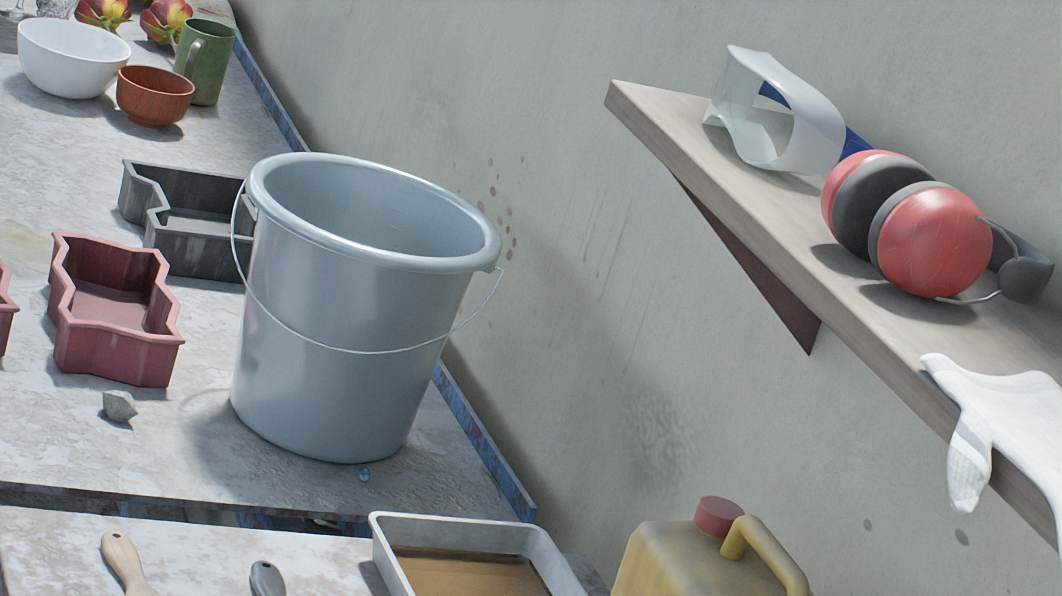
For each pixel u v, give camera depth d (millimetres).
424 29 2819
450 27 2736
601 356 2216
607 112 2291
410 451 2262
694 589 1576
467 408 2361
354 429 2148
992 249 1583
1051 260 1541
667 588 1595
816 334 1860
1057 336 1488
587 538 2183
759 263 1800
